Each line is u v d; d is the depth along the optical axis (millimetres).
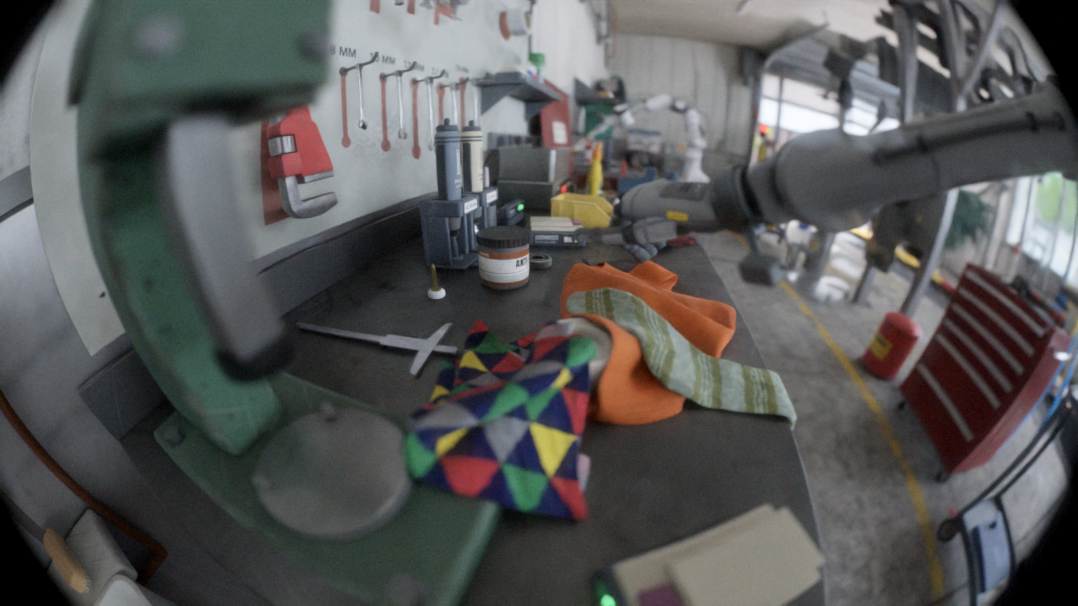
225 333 96
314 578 123
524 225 818
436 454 185
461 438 200
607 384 272
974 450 462
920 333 1159
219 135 76
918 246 1508
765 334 1894
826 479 893
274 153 281
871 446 972
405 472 168
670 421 264
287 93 79
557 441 222
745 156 5448
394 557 127
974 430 505
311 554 117
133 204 84
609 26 2924
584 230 337
